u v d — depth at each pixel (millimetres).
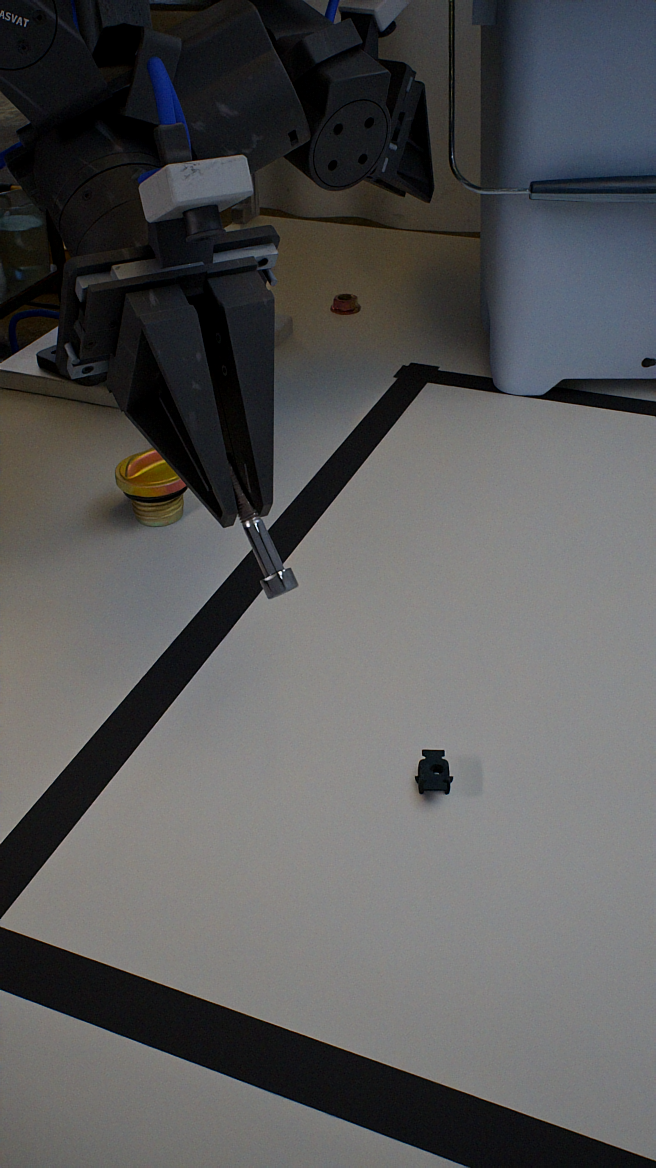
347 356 1000
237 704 617
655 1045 444
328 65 634
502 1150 410
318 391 942
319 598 697
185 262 490
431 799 555
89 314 481
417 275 1166
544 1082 432
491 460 838
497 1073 435
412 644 657
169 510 765
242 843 535
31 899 510
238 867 523
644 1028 450
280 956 482
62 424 902
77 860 528
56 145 527
